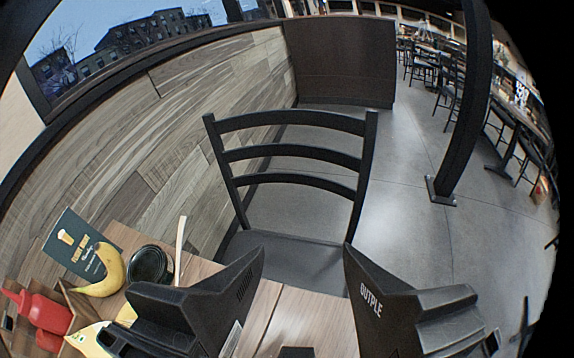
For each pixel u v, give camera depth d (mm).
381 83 1471
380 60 1276
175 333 58
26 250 263
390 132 1416
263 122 432
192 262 297
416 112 1513
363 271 75
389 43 1072
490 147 847
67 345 172
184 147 745
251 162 1289
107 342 63
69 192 376
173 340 55
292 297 223
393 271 782
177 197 756
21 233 251
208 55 728
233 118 435
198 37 619
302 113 377
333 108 1899
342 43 1336
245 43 962
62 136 329
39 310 149
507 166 622
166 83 585
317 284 482
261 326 210
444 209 834
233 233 1210
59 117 294
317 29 1321
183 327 56
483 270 480
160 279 259
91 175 430
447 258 669
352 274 89
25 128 228
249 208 1329
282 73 1588
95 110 395
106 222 494
